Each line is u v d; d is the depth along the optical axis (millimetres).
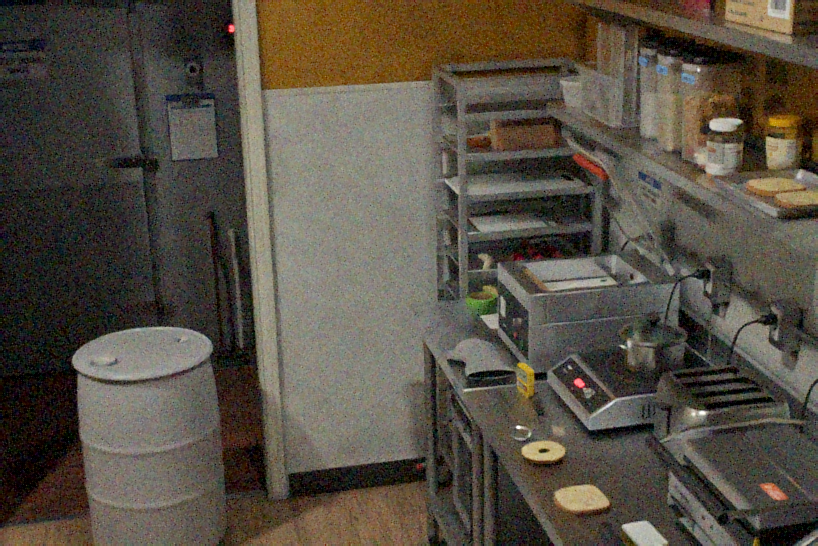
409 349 4733
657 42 3367
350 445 4802
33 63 5608
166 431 4158
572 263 3806
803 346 3153
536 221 4407
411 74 4413
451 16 4381
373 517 4646
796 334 3159
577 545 2686
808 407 3092
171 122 5906
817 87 2979
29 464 5141
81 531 4604
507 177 4444
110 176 5832
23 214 5798
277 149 4392
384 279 4625
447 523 4185
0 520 4700
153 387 4113
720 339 3547
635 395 3196
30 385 5941
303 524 4609
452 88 4460
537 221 4407
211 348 4305
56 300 5953
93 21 5608
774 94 3185
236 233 6142
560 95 4497
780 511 2396
